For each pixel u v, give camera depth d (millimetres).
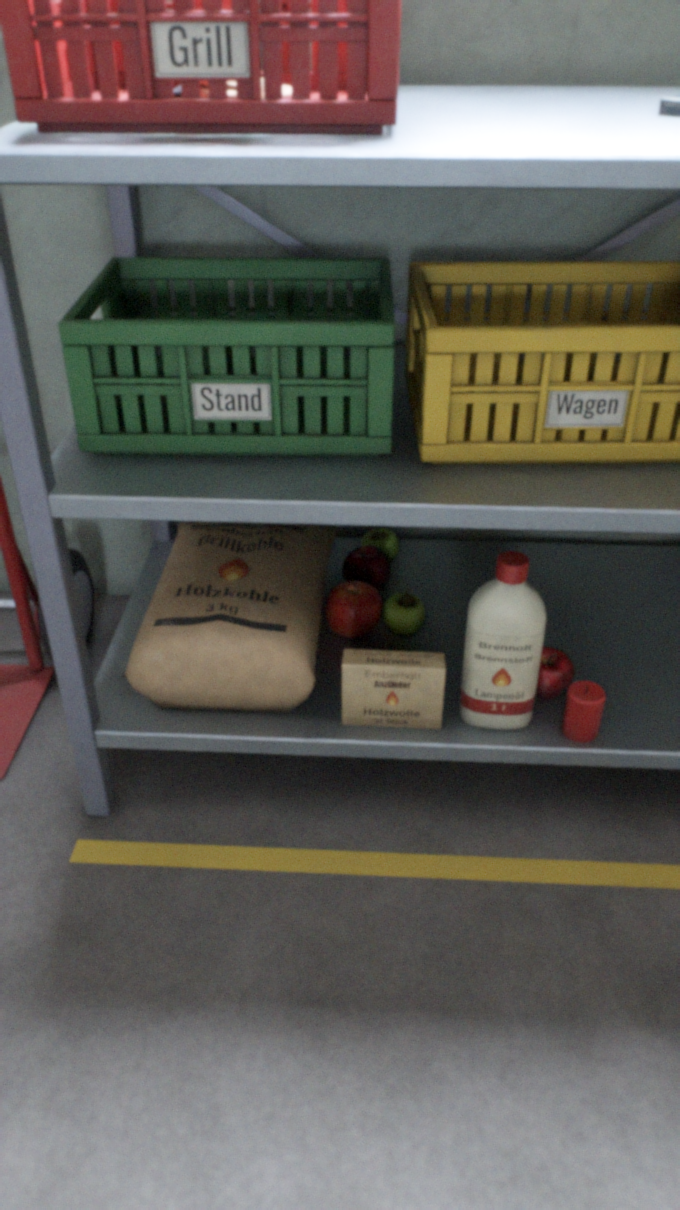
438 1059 1073
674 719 1308
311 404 1126
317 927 1219
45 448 1072
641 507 1060
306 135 951
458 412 1107
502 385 1085
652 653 1431
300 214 1438
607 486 1102
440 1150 992
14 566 1515
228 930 1216
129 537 1779
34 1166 979
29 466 1061
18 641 1728
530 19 1280
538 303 1293
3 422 1032
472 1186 963
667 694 1352
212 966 1172
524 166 863
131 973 1165
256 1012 1121
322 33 899
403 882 1278
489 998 1136
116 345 1083
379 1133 1006
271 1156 987
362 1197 954
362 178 877
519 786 1425
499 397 1095
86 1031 1102
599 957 1182
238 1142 999
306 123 936
